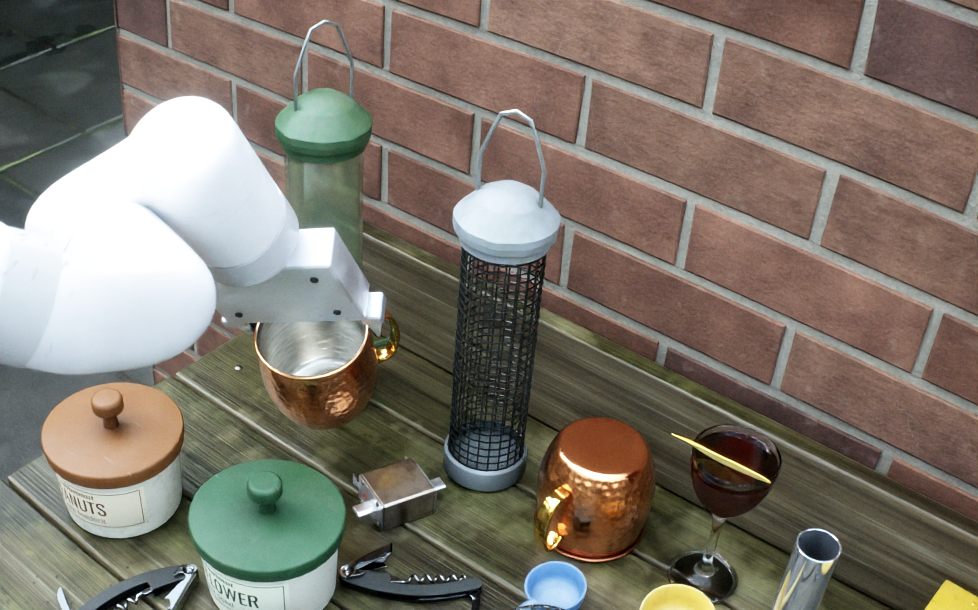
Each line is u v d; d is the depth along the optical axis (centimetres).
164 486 91.2
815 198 88.5
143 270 62.9
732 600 91.4
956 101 77.4
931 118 79.3
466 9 101.4
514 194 85.0
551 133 101.9
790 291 93.7
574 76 97.6
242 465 88.6
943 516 84.6
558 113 100.4
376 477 96.1
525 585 88.4
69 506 91.2
